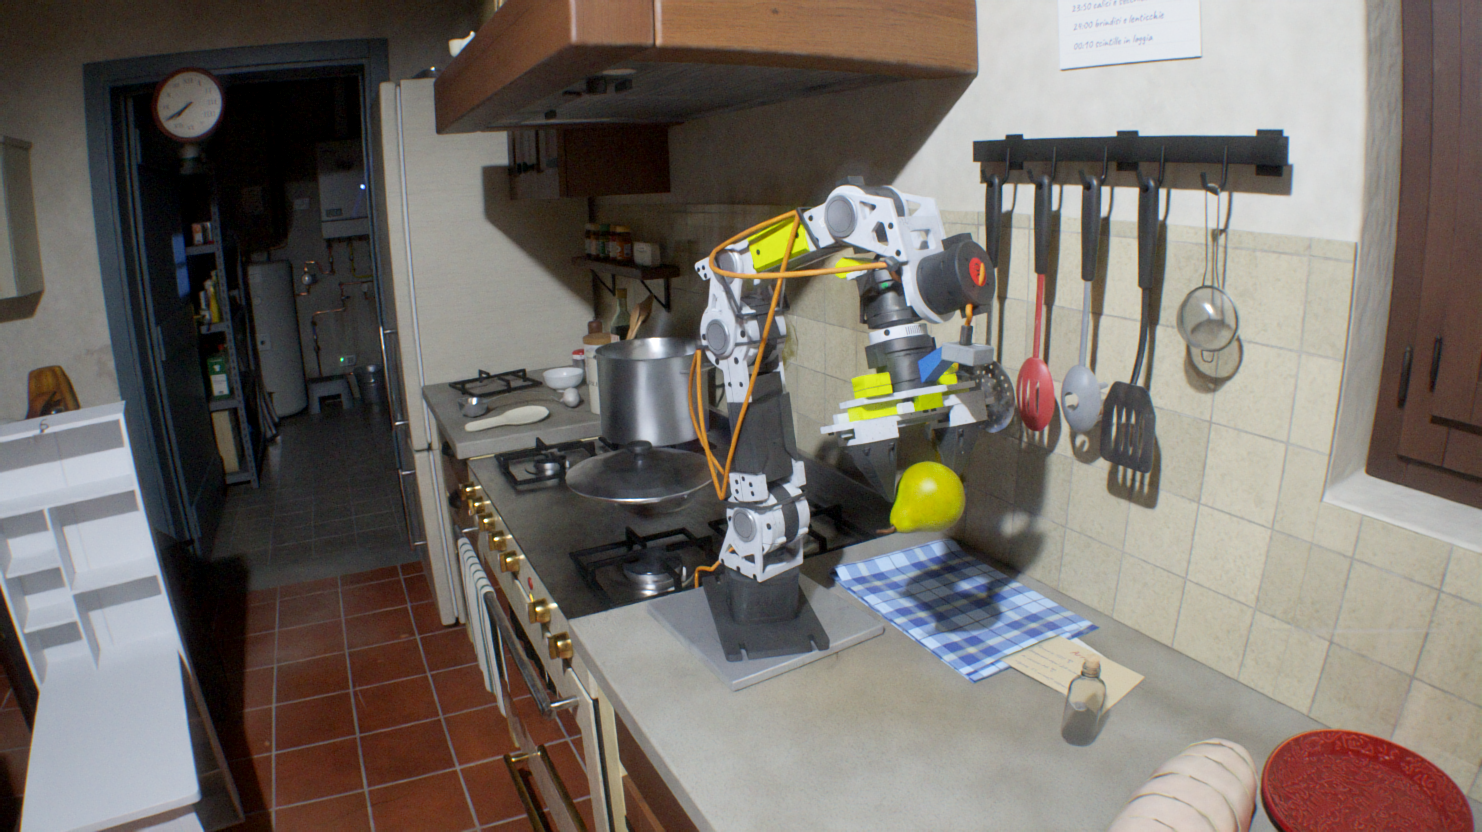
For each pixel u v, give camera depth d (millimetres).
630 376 1762
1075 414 919
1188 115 801
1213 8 740
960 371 725
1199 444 850
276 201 5492
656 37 865
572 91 1239
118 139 2480
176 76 2439
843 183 776
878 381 741
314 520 3703
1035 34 974
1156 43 812
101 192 2408
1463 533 602
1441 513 650
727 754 792
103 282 2477
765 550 965
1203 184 715
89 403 2544
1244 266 766
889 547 1259
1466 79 572
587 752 1201
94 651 1521
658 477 1183
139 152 2666
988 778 726
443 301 2457
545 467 1782
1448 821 525
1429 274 660
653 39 861
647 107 1618
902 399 771
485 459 1878
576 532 1460
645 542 1314
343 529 3598
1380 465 749
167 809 1111
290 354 5451
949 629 998
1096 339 970
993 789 710
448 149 2359
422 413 2502
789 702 877
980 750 769
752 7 903
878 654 963
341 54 2702
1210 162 748
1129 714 795
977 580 1121
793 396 1669
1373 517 666
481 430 1965
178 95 2459
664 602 1086
